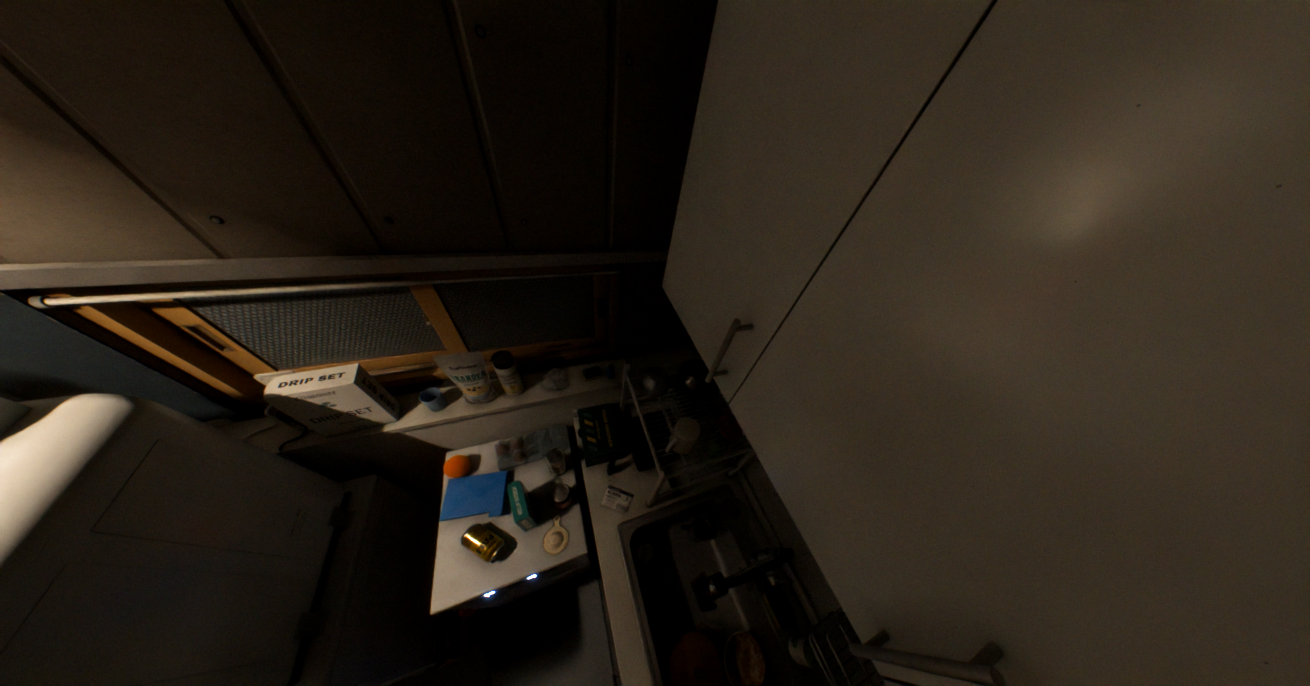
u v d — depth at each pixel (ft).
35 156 1.307
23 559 1.193
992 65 0.647
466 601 2.672
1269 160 0.421
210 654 1.695
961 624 0.881
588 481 3.421
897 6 0.783
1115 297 0.553
